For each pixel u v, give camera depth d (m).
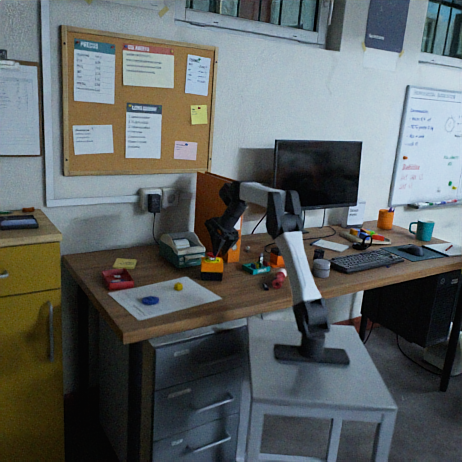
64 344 1.899
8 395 1.478
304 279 1.252
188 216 2.059
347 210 2.444
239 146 2.109
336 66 2.294
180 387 1.435
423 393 2.338
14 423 1.512
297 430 2.006
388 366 2.562
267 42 2.050
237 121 2.070
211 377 1.492
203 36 1.883
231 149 2.090
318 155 2.137
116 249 1.876
